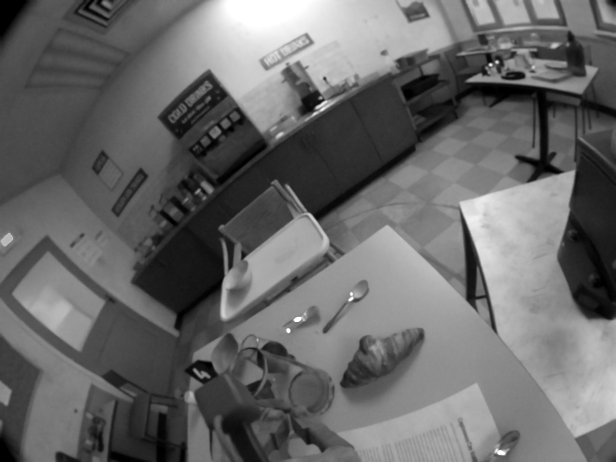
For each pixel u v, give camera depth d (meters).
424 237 1.306
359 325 0.371
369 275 0.439
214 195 1.700
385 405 0.247
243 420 0.074
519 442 0.103
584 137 0.123
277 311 0.516
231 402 0.072
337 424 0.258
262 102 1.920
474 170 1.401
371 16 1.593
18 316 0.470
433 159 1.799
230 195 1.762
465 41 1.763
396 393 0.252
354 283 0.447
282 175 1.801
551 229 0.270
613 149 0.076
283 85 1.878
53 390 0.487
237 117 1.510
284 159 1.733
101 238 1.829
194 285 2.241
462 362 0.229
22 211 0.755
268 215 0.997
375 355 0.268
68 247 1.302
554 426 0.083
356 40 1.750
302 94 1.751
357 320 0.381
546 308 0.210
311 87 1.714
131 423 0.844
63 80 0.570
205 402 0.072
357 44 1.779
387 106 1.689
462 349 0.242
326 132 1.700
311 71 1.860
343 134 1.744
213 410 0.069
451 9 1.477
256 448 0.066
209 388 0.078
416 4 1.508
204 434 0.335
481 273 0.357
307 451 0.239
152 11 0.792
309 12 1.474
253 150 1.674
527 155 1.129
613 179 0.086
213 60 1.539
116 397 1.011
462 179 1.423
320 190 1.970
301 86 1.691
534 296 0.237
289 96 1.957
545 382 0.147
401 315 0.339
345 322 0.392
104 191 1.783
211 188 1.794
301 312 0.471
